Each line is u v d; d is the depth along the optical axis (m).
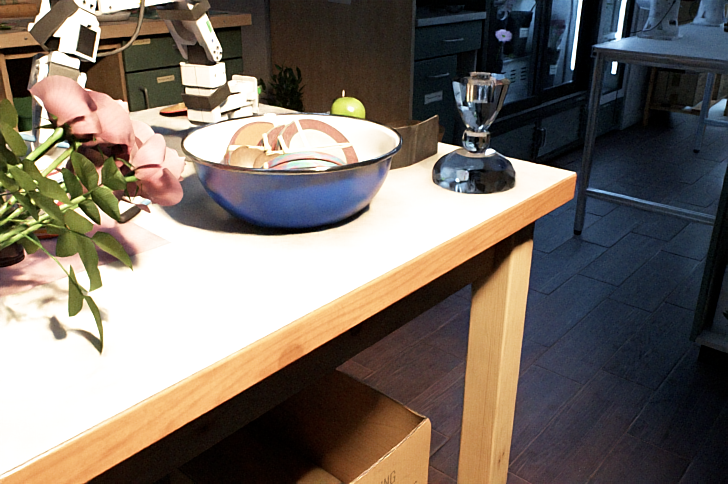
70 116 0.533
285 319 0.541
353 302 0.593
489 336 0.966
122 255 0.505
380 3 2.714
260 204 0.666
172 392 0.460
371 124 0.815
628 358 2.079
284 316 0.546
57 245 0.564
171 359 0.487
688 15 4.469
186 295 0.577
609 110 4.521
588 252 2.806
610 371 2.013
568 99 3.935
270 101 3.037
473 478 1.068
